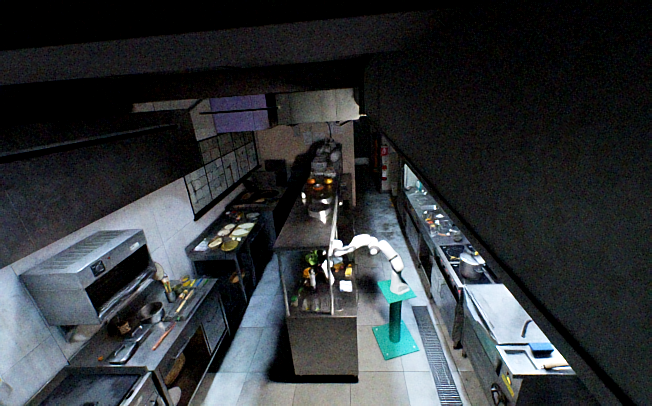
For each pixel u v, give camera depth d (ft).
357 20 0.776
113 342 7.519
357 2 0.728
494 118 0.626
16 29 0.792
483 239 0.701
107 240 7.004
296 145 21.070
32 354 5.990
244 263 13.762
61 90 6.806
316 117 14.364
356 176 30.619
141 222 9.217
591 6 0.369
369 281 13.535
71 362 6.714
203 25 0.765
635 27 0.314
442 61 0.953
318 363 8.565
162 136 6.735
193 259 11.747
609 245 0.356
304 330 8.072
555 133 0.442
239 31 0.797
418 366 9.224
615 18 0.337
